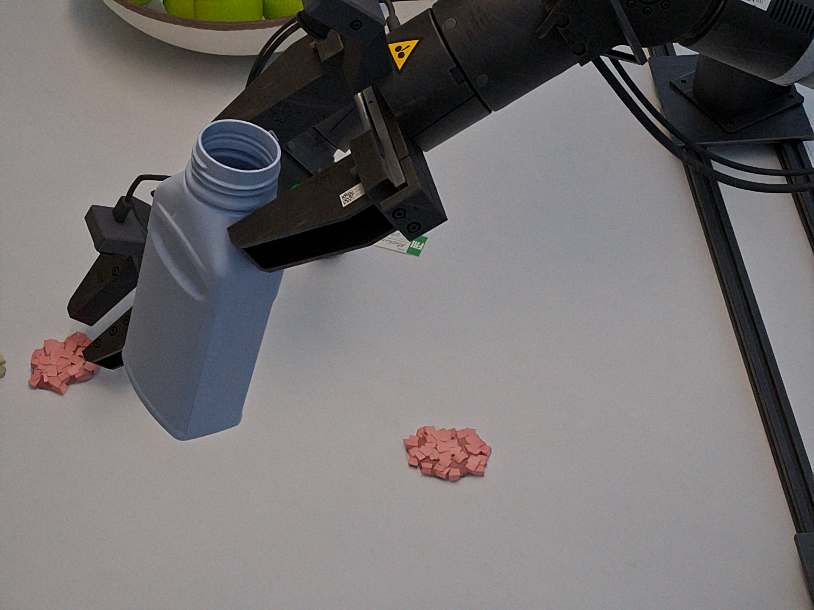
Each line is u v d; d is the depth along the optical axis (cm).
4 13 162.7
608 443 124.4
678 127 146.1
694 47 73.6
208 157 73.8
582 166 146.5
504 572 116.3
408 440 123.9
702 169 76.4
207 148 76.7
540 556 117.2
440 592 115.2
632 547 117.8
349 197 71.6
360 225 73.5
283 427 125.6
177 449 124.2
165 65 156.9
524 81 72.7
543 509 120.1
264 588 115.5
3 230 141.0
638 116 76.1
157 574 116.3
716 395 127.7
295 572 116.4
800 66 73.6
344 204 71.5
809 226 139.7
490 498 120.8
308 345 131.6
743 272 134.3
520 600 114.7
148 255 80.6
